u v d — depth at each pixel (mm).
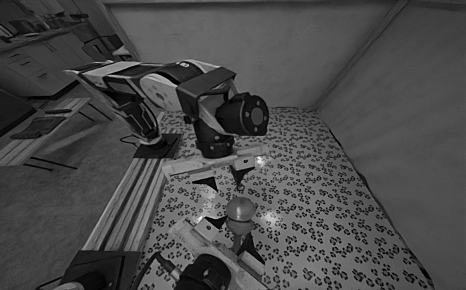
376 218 482
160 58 633
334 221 478
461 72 334
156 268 403
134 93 183
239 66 668
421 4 409
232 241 444
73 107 1605
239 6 466
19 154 1160
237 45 580
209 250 190
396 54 466
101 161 1582
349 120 650
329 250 426
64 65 2553
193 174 225
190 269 168
